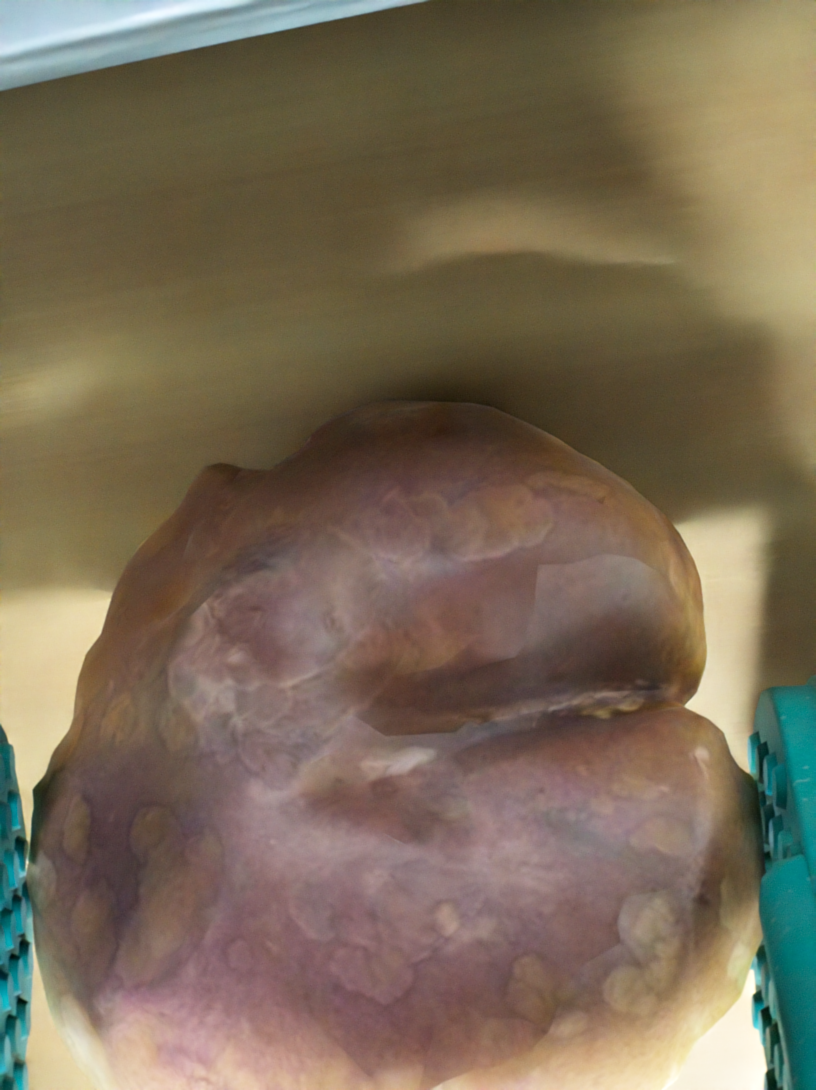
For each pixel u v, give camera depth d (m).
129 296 0.198
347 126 0.188
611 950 0.166
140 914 0.174
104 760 0.181
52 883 0.181
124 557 0.208
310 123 0.189
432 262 0.191
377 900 0.167
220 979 0.170
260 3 0.154
